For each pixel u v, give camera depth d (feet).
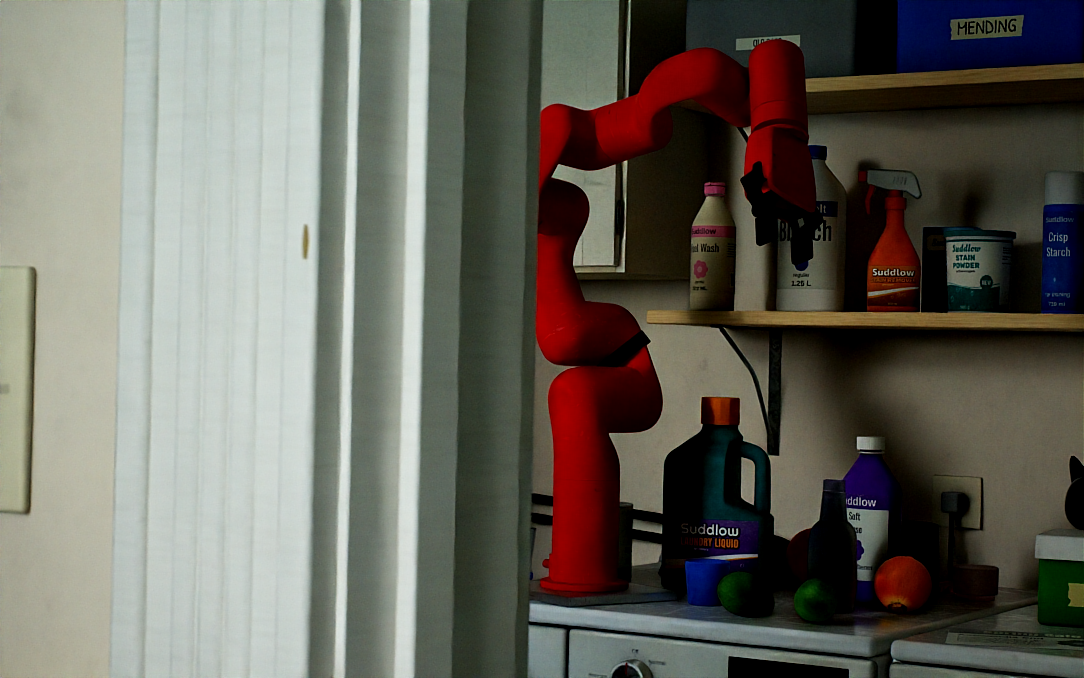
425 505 3.179
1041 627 9.016
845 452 11.397
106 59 3.358
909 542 10.088
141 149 3.215
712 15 10.988
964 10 10.250
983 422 10.976
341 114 3.077
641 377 9.847
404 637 3.166
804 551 10.296
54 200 3.415
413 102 3.177
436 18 3.185
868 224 11.351
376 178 3.123
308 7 3.042
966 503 10.990
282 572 3.047
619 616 9.194
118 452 3.228
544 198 9.820
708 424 10.128
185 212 3.174
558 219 9.924
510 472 3.439
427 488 3.182
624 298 12.171
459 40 3.237
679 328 11.970
